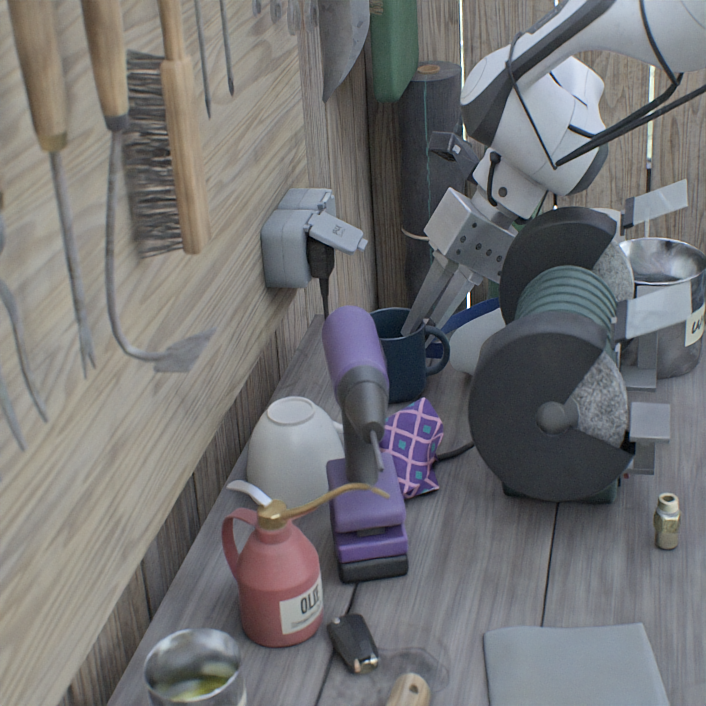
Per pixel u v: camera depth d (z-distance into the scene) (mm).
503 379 1243
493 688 1116
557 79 1464
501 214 1522
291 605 1179
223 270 1392
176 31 1059
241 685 1070
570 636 1173
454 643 1186
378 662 1160
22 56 851
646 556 1278
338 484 1292
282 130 1596
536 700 1097
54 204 991
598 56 2257
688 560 1267
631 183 2337
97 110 1062
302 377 1664
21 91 933
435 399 1587
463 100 1401
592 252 1453
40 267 971
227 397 1420
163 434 1234
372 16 1961
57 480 1013
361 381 1165
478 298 2506
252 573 1178
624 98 2276
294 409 1414
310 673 1165
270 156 1549
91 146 1053
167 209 1224
